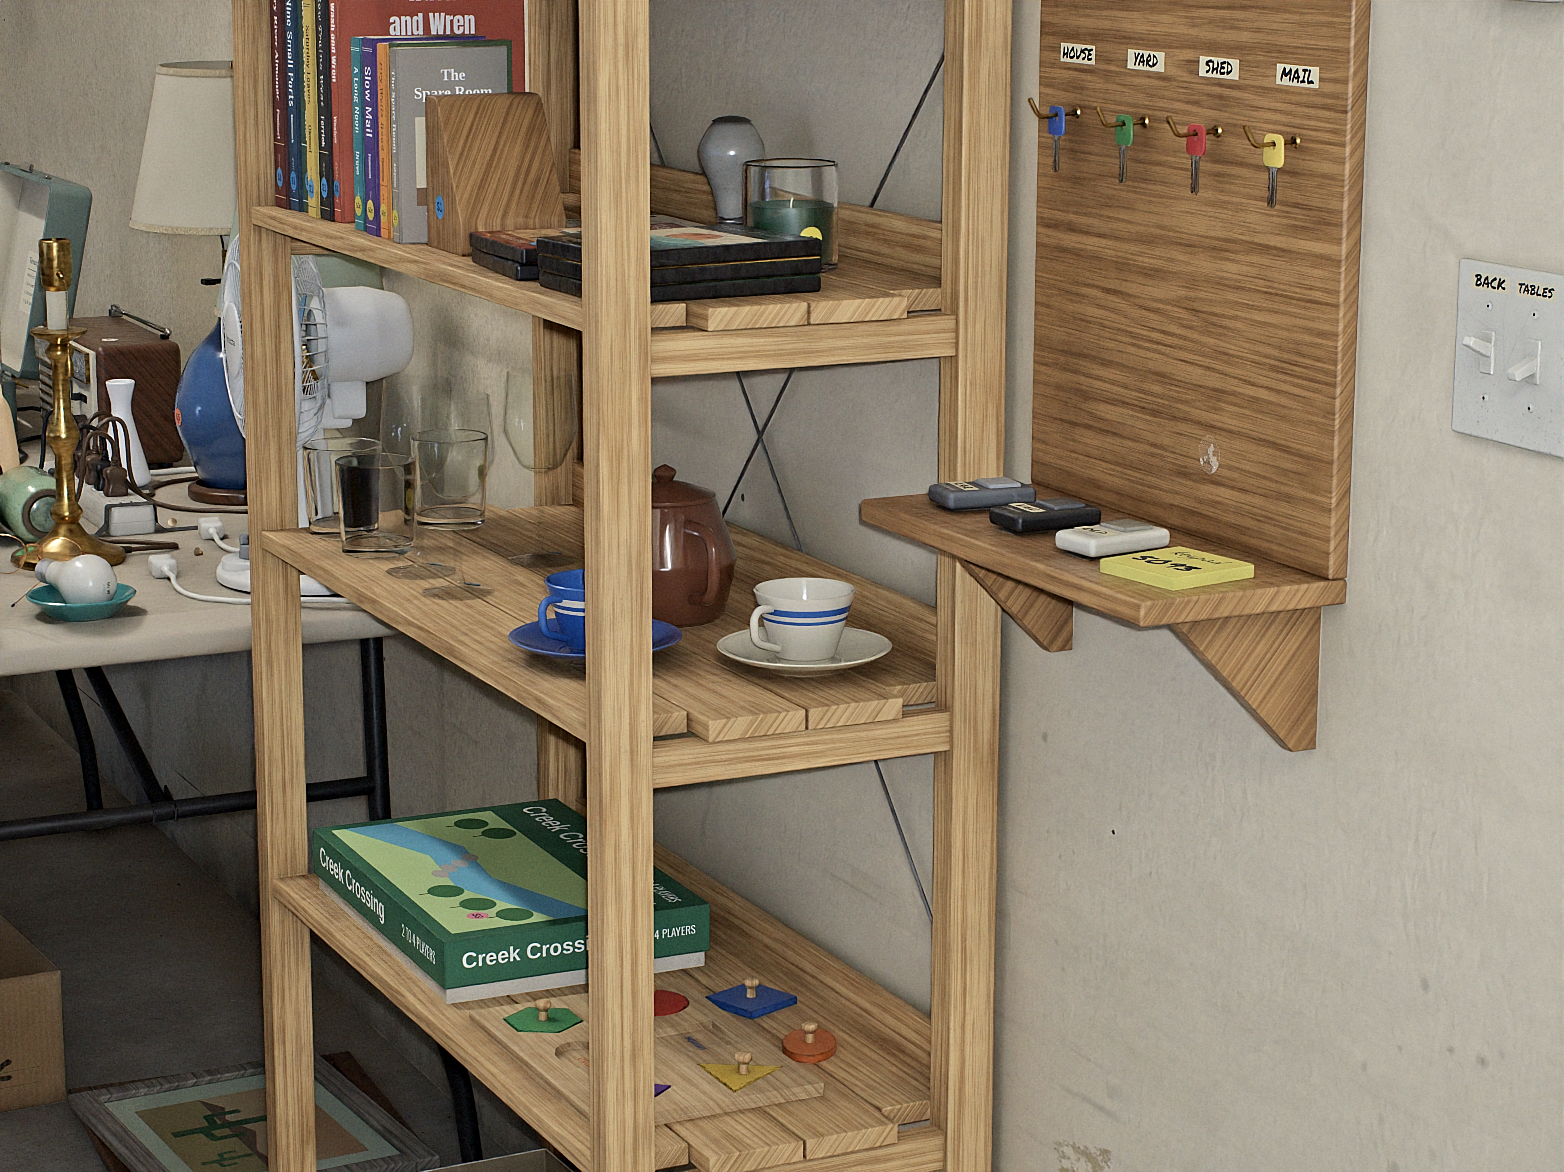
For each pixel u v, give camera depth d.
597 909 2.629
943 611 2.727
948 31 2.631
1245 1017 2.474
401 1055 4.261
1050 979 2.733
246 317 3.329
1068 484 2.602
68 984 4.526
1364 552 2.285
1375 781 2.298
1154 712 2.549
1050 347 2.608
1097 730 2.628
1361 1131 2.352
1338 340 2.263
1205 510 2.430
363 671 3.645
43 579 3.457
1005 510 2.459
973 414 2.679
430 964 3.086
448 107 2.902
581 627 2.795
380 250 2.958
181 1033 4.339
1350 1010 2.351
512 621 2.966
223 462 4.002
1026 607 2.624
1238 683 2.317
